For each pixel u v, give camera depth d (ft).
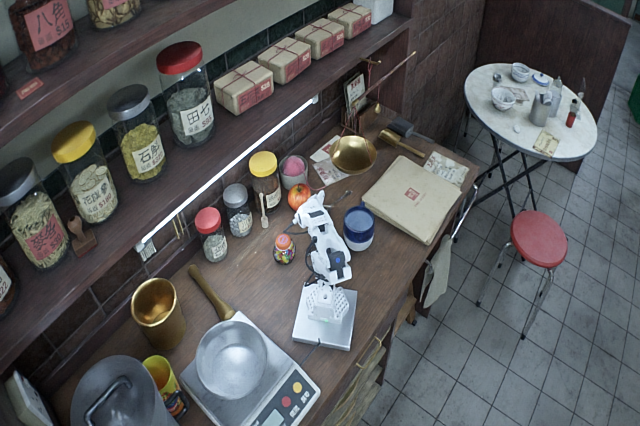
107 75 2.404
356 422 5.215
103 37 1.839
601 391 5.558
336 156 4.051
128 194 2.454
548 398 5.589
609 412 5.317
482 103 6.174
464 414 5.540
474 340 6.306
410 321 6.432
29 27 1.483
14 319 1.835
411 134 4.932
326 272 2.846
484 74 6.779
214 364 2.833
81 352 2.940
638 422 5.131
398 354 6.195
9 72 1.702
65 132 2.056
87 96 2.336
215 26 3.007
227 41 3.174
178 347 3.158
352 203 4.193
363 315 3.378
